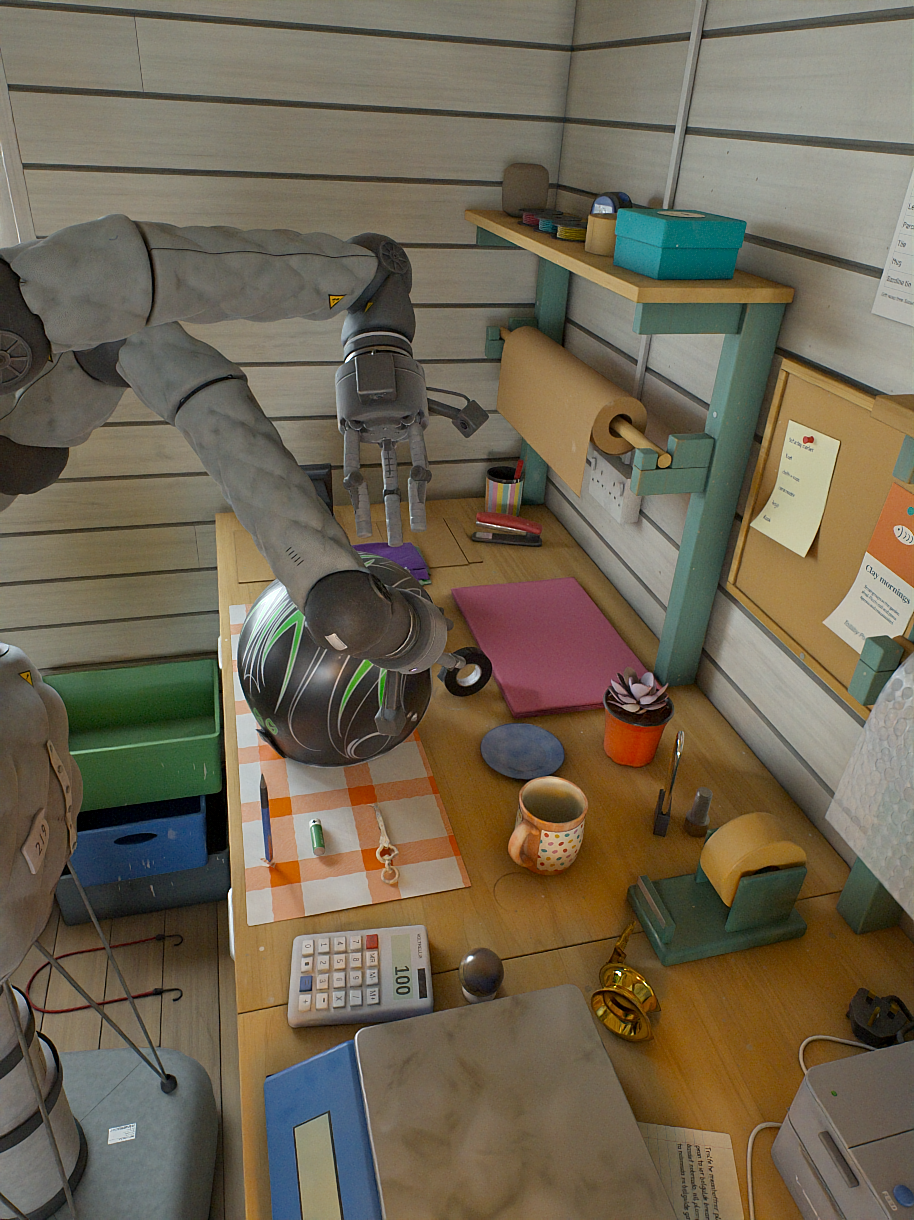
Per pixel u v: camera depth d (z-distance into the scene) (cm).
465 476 203.0
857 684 77.1
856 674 77.2
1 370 57.2
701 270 105.9
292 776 113.3
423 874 100.1
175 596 199.3
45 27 140.5
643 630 150.5
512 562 170.4
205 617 204.2
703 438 114.6
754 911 91.8
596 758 120.0
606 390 127.4
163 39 145.3
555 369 141.0
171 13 143.9
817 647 105.8
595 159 156.5
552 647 141.5
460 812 109.4
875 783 99.6
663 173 133.7
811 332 103.6
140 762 177.5
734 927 92.4
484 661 128.9
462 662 96.5
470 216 160.4
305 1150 68.8
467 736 122.7
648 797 113.7
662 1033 84.5
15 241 158.0
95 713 201.0
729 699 128.5
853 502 97.4
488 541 177.0
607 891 99.6
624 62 142.8
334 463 192.7
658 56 132.1
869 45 90.7
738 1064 82.1
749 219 113.5
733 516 121.5
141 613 199.3
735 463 116.8
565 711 128.6
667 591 144.3
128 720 204.3
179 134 152.9
